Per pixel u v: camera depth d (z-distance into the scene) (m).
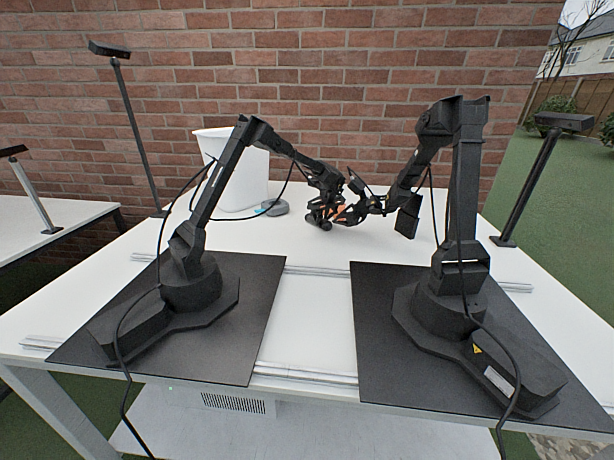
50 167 1.665
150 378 0.488
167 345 0.473
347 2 1.100
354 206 0.796
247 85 1.303
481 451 0.854
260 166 1.051
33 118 1.509
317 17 1.137
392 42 1.153
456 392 0.404
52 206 1.444
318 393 0.428
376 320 0.531
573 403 0.391
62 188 1.738
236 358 0.452
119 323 0.436
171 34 1.227
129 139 1.514
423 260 0.768
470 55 1.146
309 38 1.177
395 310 0.544
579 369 0.467
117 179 1.655
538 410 0.374
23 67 1.375
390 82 1.231
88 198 1.754
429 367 0.441
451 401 0.392
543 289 0.659
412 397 0.397
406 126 1.317
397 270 0.681
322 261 0.758
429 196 1.248
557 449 1.060
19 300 1.760
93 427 0.757
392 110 1.288
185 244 0.527
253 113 1.366
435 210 1.099
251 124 0.502
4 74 1.402
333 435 0.890
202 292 0.524
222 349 0.467
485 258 0.463
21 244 1.087
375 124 1.330
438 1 1.069
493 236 0.879
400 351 0.467
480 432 0.902
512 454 1.034
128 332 0.437
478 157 0.439
